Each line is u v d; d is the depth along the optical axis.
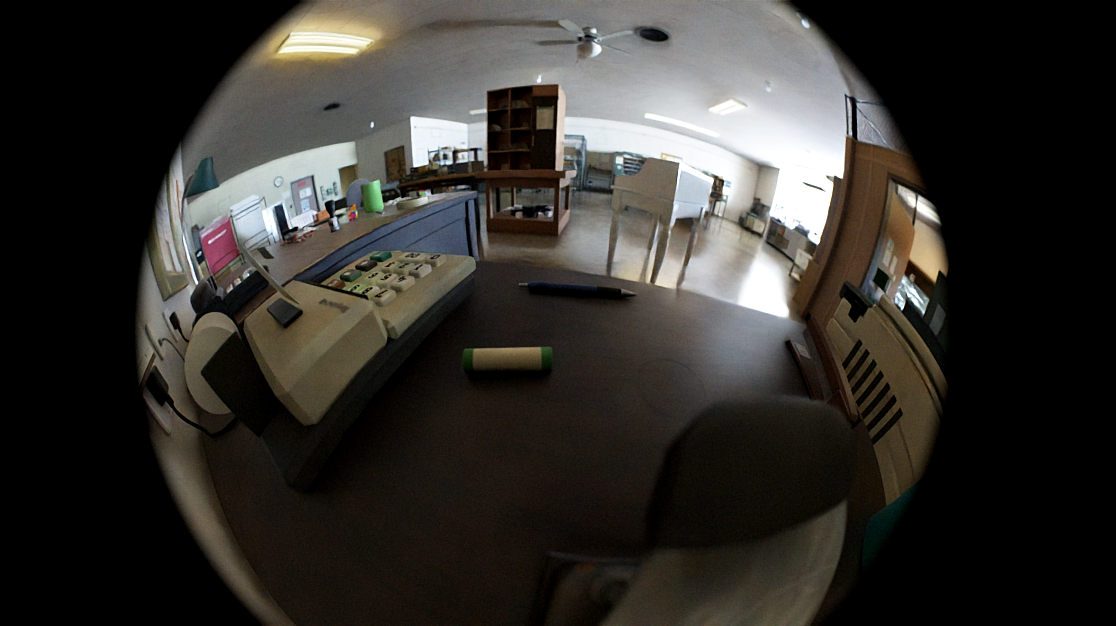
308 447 0.086
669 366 0.192
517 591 0.068
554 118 2.073
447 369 0.184
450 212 0.777
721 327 0.240
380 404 0.150
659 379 0.181
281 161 2.697
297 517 0.062
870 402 0.113
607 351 0.206
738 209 7.045
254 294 0.215
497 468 0.125
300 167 3.513
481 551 0.084
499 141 2.583
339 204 2.474
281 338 0.093
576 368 0.190
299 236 0.619
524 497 0.112
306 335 0.098
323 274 0.353
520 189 6.959
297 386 0.080
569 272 0.328
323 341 0.100
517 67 2.543
